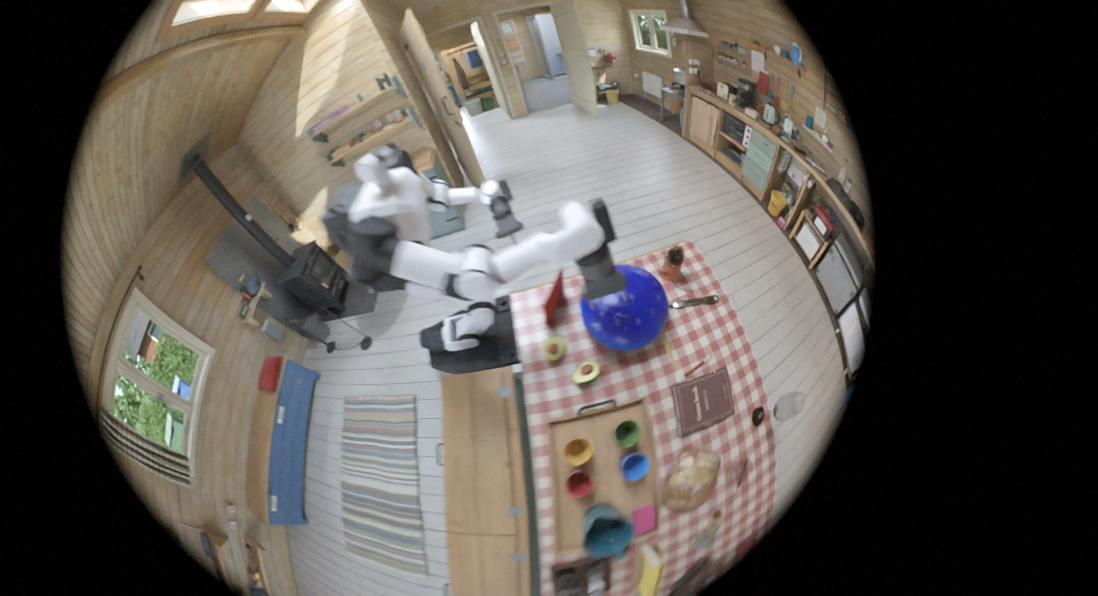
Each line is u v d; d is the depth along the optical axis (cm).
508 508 62.4
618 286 50.7
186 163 95.8
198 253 125.5
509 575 37.7
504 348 135.3
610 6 221.3
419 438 132.6
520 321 86.2
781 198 95.4
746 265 107.1
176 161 80.2
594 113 319.1
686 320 60.0
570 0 187.1
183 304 102.3
